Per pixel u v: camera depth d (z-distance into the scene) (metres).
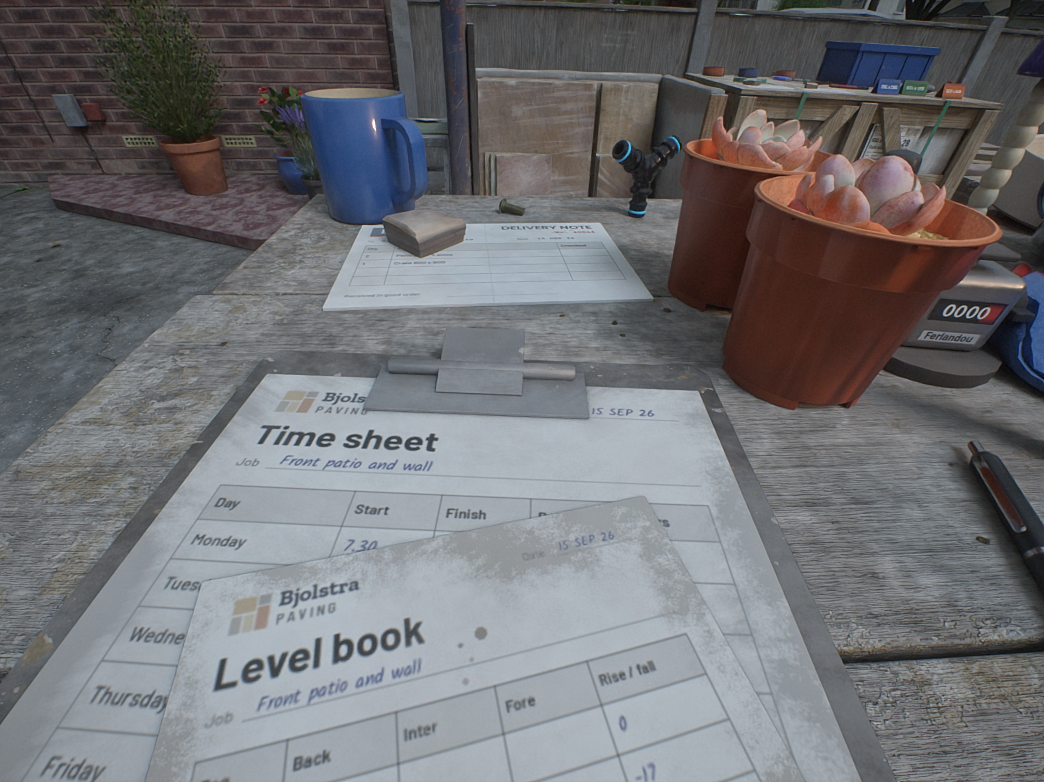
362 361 0.229
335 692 0.114
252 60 2.744
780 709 0.114
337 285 0.296
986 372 0.227
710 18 2.607
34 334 1.652
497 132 2.293
